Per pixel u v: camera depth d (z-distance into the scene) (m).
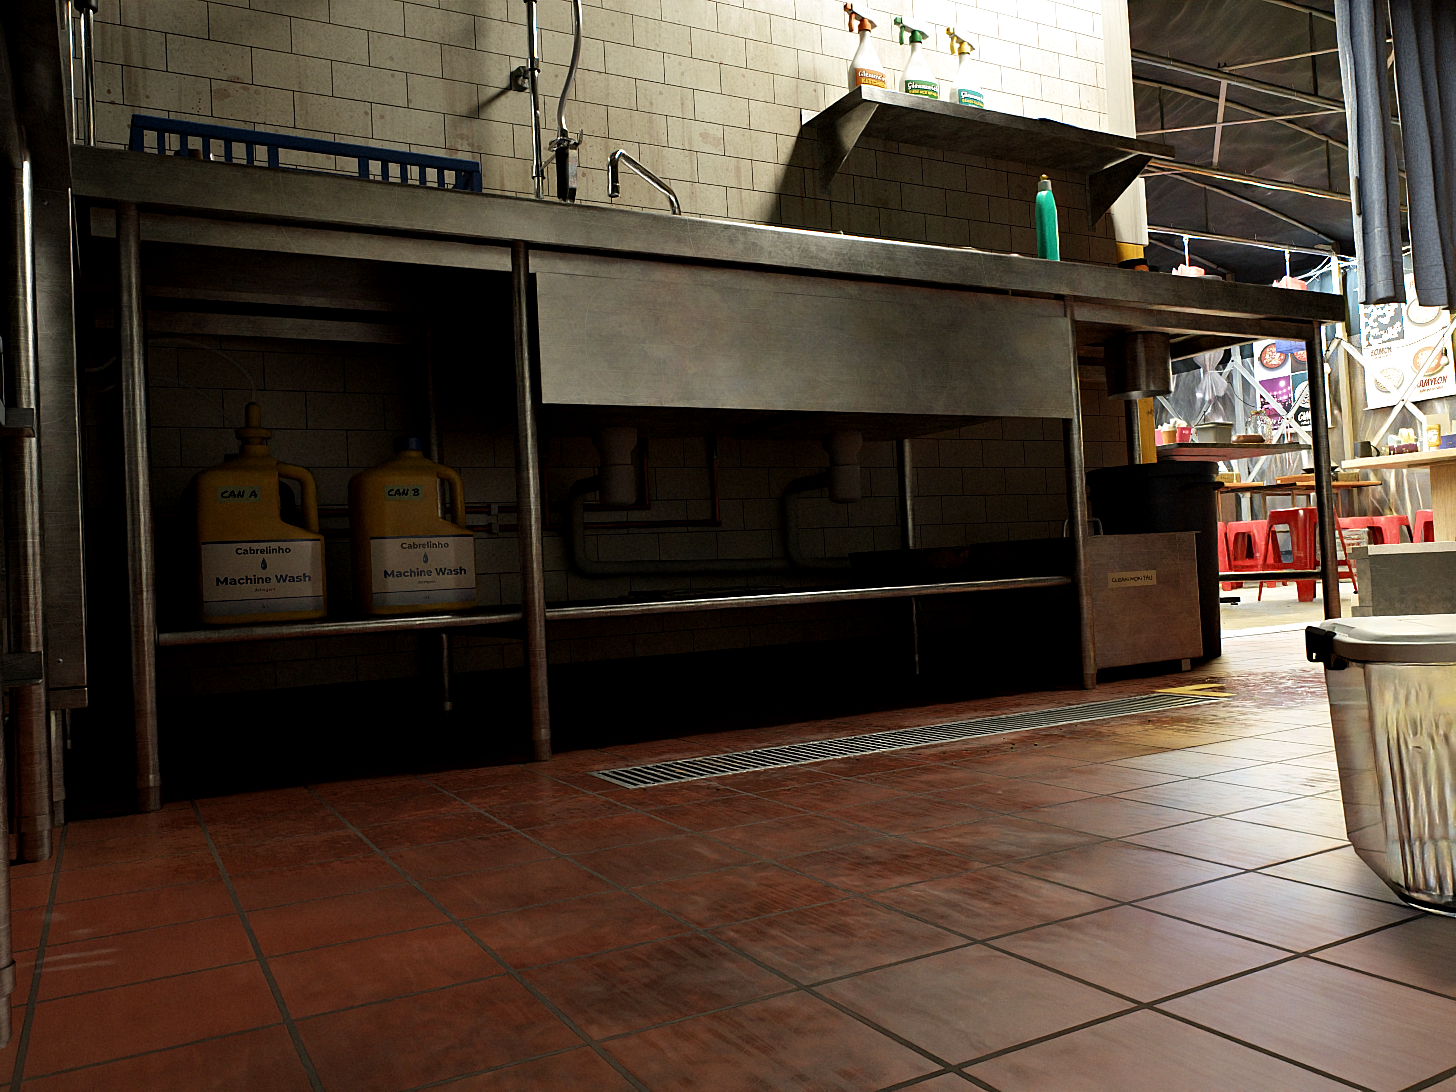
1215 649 2.883
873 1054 0.639
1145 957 0.770
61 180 1.417
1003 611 2.628
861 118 2.741
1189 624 2.577
